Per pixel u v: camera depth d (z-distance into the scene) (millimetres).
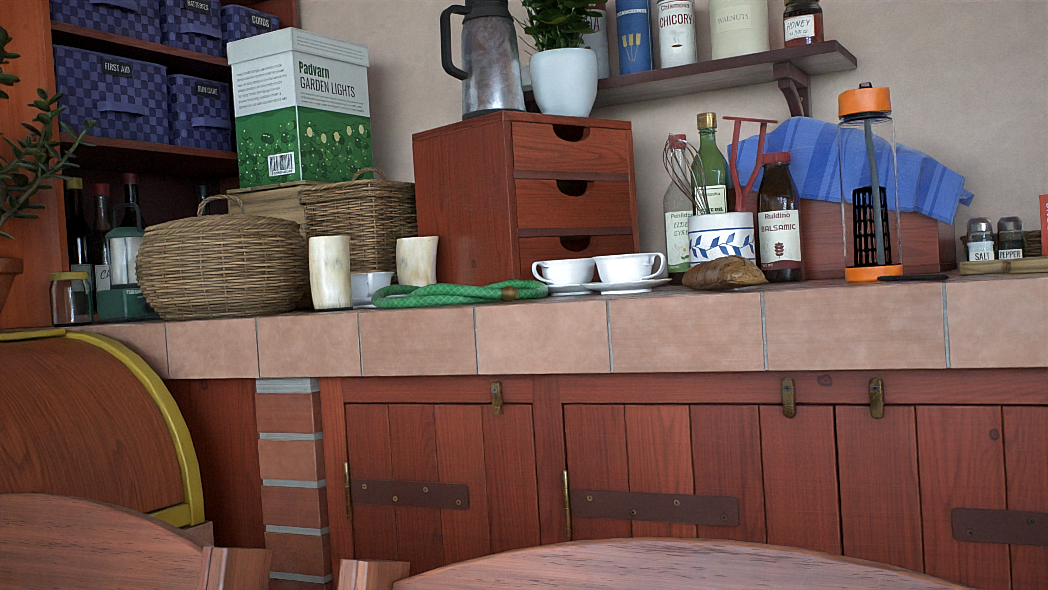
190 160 2327
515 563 584
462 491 1458
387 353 1457
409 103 2447
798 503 1230
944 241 1688
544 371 1336
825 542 1217
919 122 1901
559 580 568
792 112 1931
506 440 1421
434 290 1548
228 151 2342
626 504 1336
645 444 1321
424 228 1977
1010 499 1118
